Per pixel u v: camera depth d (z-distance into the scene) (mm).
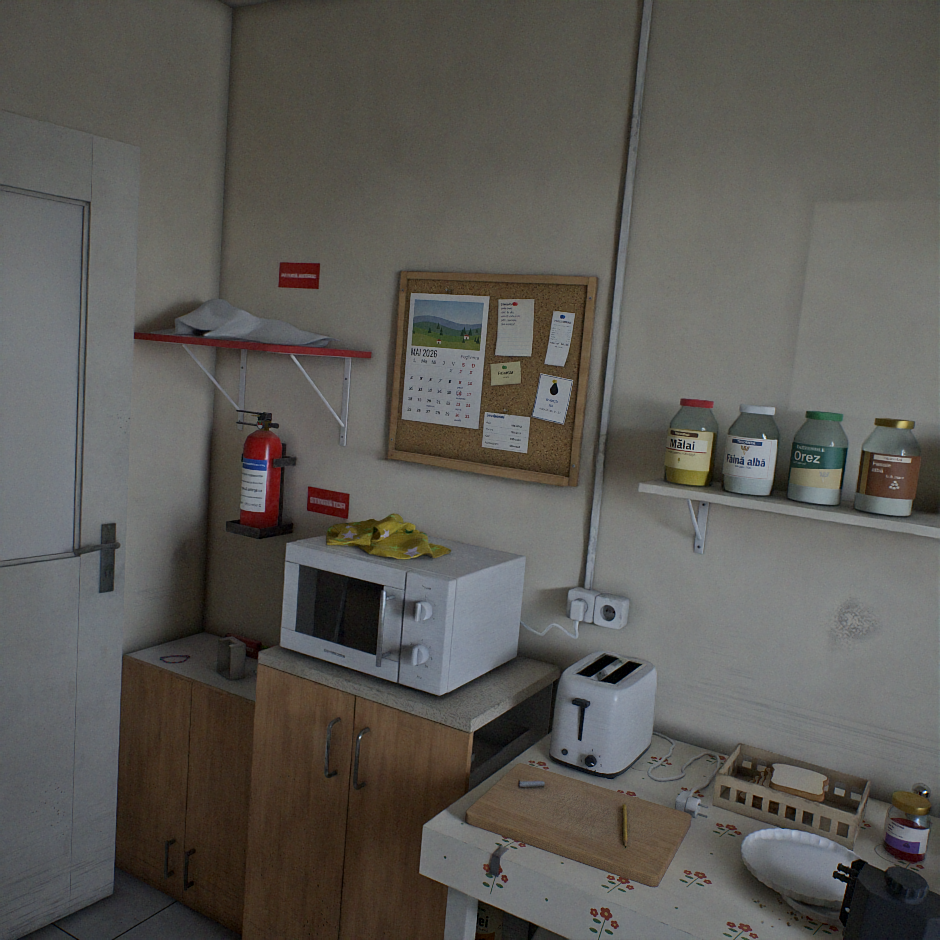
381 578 1987
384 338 2452
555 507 2219
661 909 1422
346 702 2019
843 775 1816
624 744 1860
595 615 2133
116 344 2302
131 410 2545
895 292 1800
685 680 2076
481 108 2253
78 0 2242
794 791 1728
